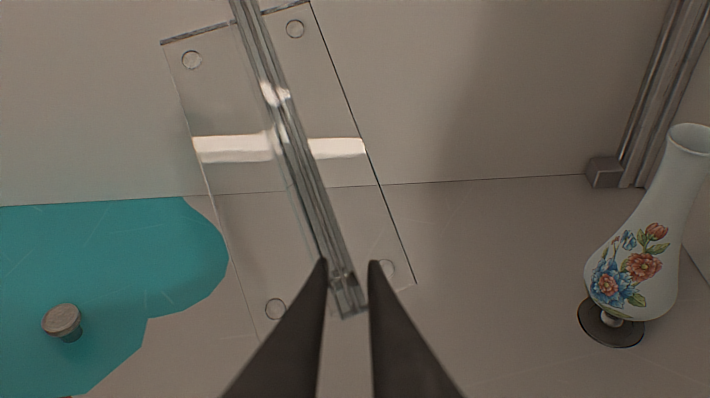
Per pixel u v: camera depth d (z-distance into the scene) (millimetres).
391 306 131
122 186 636
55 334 484
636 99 584
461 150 623
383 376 102
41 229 617
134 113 570
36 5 490
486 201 626
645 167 613
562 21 523
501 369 470
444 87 566
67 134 584
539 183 646
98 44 517
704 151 374
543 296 525
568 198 625
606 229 587
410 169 638
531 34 530
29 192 636
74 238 605
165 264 572
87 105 561
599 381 459
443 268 555
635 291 427
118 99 558
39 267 575
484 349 485
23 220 629
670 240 401
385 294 139
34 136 584
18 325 521
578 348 482
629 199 620
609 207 612
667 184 378
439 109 584
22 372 484
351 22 514
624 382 457
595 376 462
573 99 583
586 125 607
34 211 640
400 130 600
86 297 543
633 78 569
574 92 577
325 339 498
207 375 475
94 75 539
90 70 535
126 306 533
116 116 572
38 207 645
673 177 372
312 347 113
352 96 568
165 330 511
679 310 508
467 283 540
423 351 108
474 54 542
